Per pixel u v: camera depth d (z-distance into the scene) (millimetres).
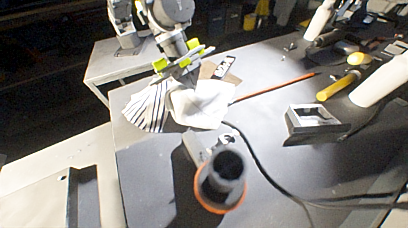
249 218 253
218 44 2554
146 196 281
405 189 219
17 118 1366
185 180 301
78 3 890
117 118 416
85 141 455
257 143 352
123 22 540
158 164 325
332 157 319
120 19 532
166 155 339
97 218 317
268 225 244
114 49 670
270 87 465
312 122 343
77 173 379
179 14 205
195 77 366
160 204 272
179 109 360
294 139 354
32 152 1266
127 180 302
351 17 883
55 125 1477
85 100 1505
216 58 613
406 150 293
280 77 520
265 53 636
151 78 536
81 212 325
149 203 273
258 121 394
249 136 365
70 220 293
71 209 309
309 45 691
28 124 1309
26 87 1963
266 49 662
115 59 604
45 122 1342
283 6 2900
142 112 393
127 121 407
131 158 335
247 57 614
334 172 297
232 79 515
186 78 353
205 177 167
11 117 1573
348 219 235
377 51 654
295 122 364
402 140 338
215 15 2448
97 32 2217
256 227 243
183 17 210
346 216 244
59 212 296
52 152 430
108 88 1622
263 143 351
